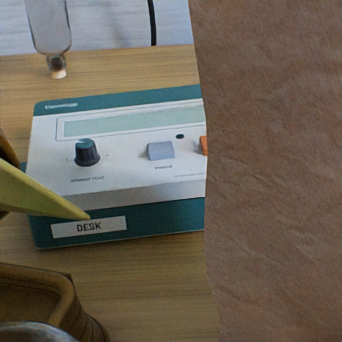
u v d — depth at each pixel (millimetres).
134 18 760
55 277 362
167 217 456
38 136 503
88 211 446
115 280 437
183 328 398
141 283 433
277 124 204
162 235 471
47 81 692
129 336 396
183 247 459
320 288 223
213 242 257
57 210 274
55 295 366
